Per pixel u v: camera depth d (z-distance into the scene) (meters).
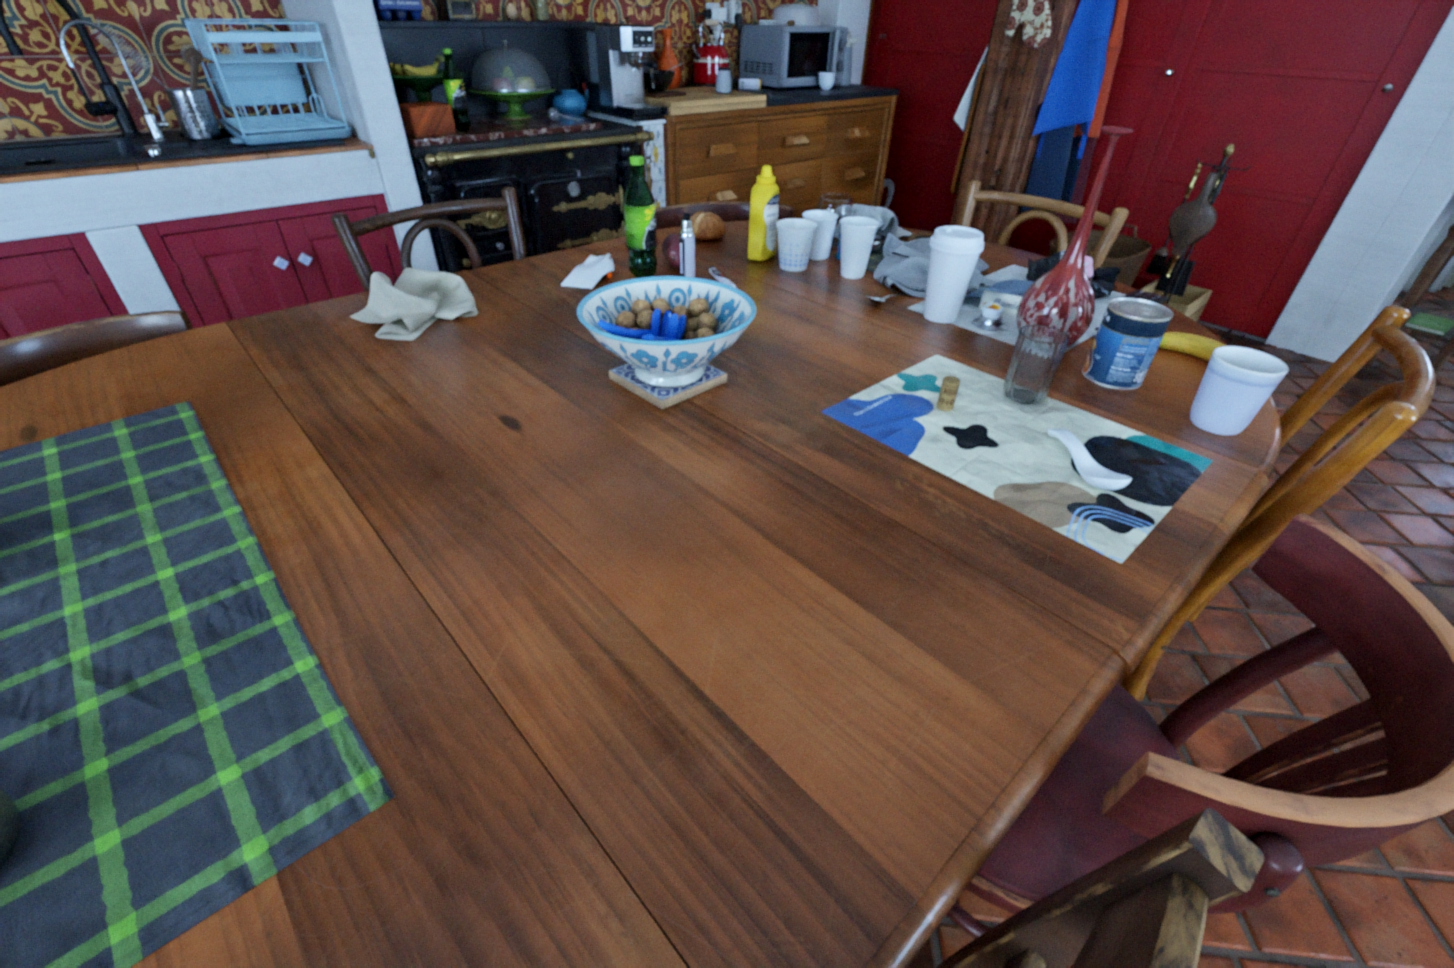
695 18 3.006
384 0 2.199
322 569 0.652
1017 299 1.223
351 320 1.159
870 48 3.965
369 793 0.468
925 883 0.427
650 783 0.479
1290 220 2.839
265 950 0.391
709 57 3.007
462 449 0.832
